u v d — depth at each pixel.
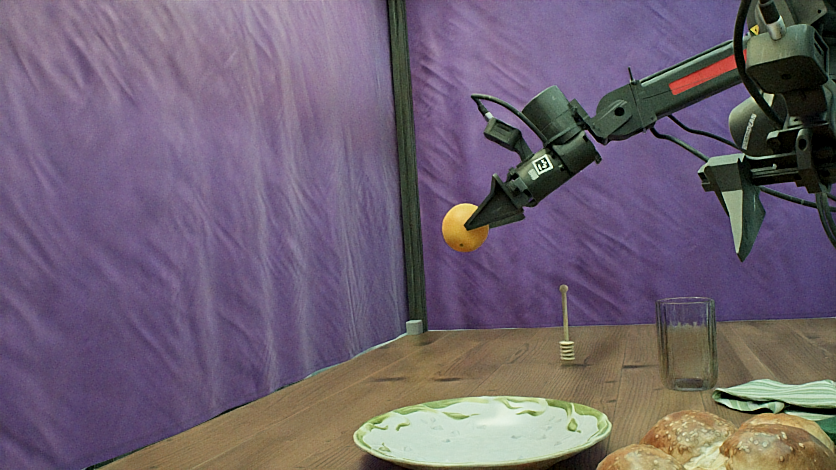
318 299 1.110
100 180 0.675
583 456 0.581
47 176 0.619
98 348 0.660
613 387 0.831
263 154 0.975
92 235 0.662
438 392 0.874
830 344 0.994
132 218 0.710
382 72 1.459
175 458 0.653
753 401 0.693
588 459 0.572
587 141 0.956
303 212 1.083
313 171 1.120
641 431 0.640
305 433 0.717
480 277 1.465
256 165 0.949
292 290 1.016
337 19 1.250
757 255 1.301
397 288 1.461
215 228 0.855
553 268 1.421
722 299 1.320
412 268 1.486
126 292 0.697
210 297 0.834
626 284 1.373
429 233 1.506
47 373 0.602
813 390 0.680
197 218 0.817
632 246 1.372
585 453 0.588
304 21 1.122
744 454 0.357
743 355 0.966
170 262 0.758
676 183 1.349
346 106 1.265
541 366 1.000
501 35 1.446
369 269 1.322
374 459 0.614
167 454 0.668
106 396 0.664
